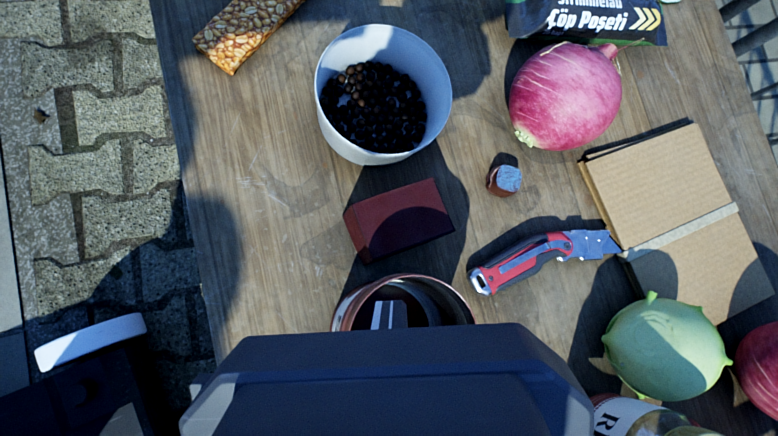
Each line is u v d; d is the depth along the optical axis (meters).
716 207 0.479
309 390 0.121
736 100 0.528
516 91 0.410
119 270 1.088
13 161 1.092
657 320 0.380
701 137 0.492
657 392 0.376
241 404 0.117
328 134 0.391
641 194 0.463
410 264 0.412
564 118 0.385
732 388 0.456
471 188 0.439
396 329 0.145
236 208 0.390
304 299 0.388
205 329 1.103
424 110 0.442
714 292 0.458
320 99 0.422
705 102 0.518
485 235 0.433
